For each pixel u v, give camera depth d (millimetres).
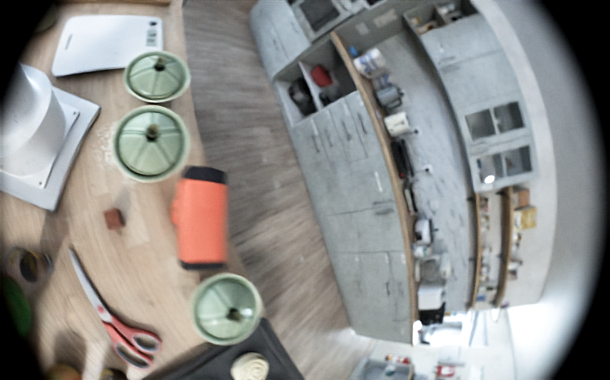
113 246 170
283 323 1354
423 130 1407
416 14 864
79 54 105
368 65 1163
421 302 1387
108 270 156
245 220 1320
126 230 189
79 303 107
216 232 153
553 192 604
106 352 109
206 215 148
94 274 138
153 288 200
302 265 1642
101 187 167
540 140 629
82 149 144
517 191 838
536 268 759
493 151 830
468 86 816
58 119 90
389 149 1254
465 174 1244
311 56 1411
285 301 1423
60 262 101
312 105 2046
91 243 144
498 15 474
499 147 788
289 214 1643
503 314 1497
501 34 550
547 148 590
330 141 1485
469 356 1334
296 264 1593
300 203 1769
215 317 198
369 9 867
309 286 1654
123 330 138
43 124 64
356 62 1198
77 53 102
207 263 138
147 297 189
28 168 63
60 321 74
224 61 1367
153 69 175
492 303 1139
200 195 145
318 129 1523
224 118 1317
